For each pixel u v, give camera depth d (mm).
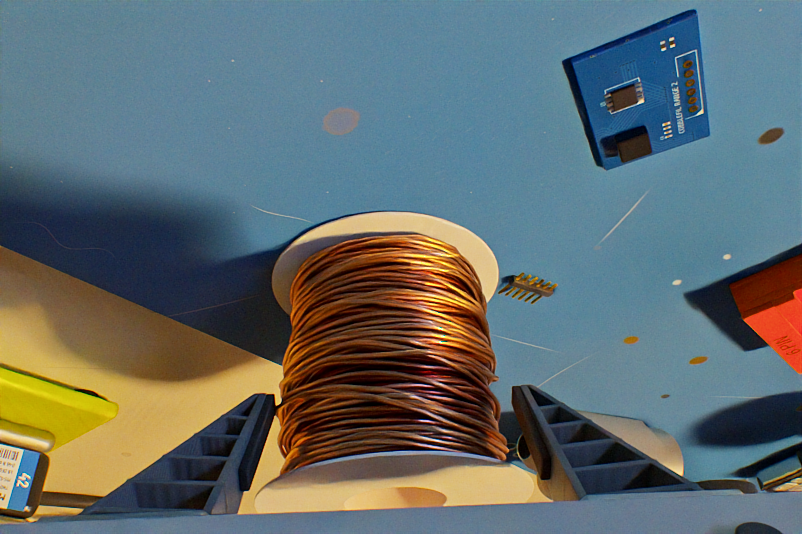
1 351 209
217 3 114
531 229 172
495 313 206
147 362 221
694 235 179
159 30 117
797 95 140
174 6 114
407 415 139
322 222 164
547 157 150
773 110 143
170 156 142
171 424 265
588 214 168
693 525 82
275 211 159
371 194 157
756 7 121
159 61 123
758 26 125
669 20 122
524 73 130
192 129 137
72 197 151
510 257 182
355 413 140
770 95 139
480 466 135
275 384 241
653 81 132
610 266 188
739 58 131
